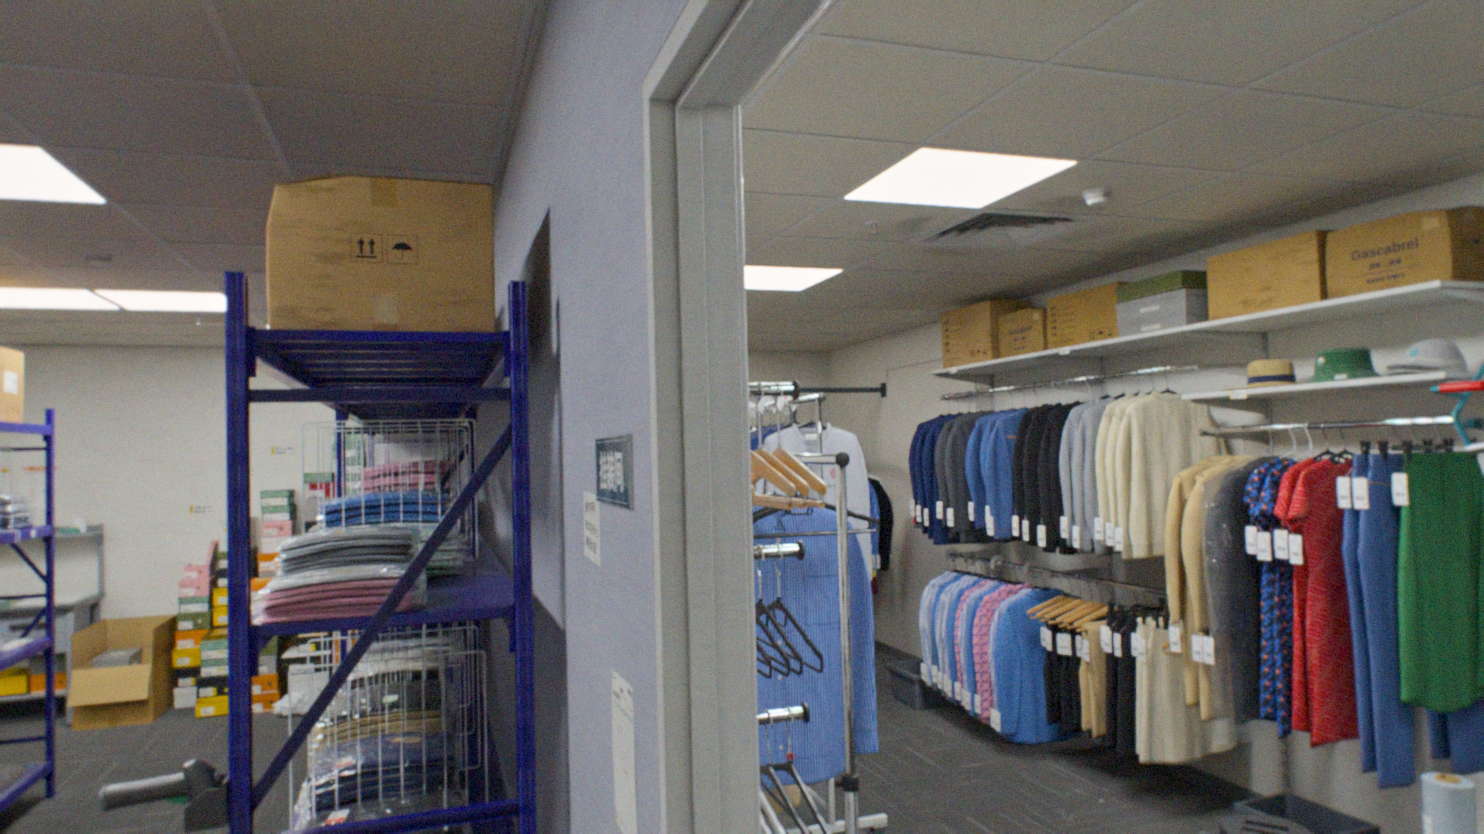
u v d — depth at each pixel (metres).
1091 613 4.573
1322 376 3.446
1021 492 4.782
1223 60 2.236
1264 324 3.830
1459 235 3.072
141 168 2.813
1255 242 4.155
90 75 2.141
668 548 1.035
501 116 2.461
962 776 4.728
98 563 6.661
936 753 5.094
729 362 1.067
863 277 4.936
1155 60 2.224
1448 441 3.382
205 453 6.943
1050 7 1.939
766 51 0.934
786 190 3.246
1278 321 3.744
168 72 2.135
